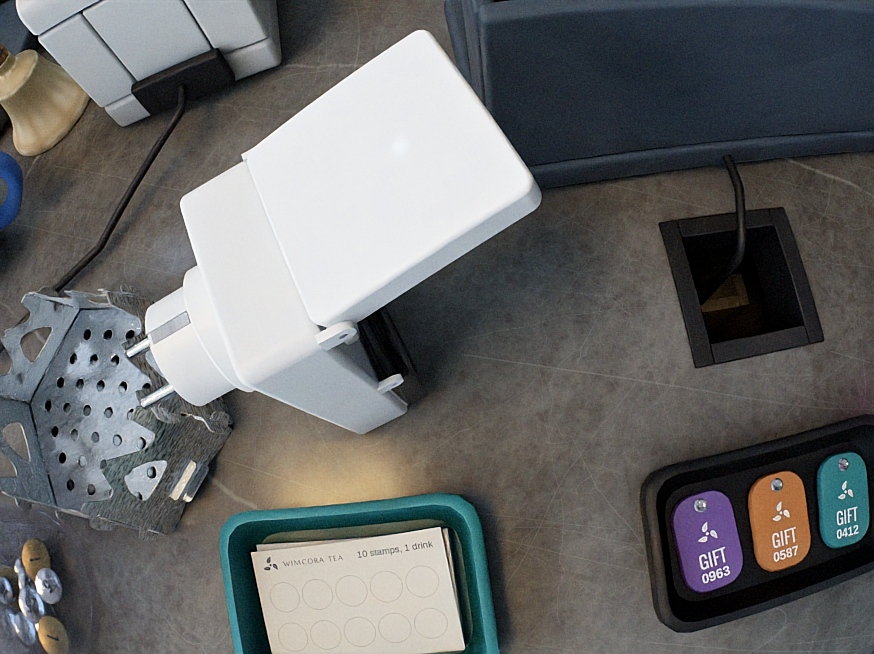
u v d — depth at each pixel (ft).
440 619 0.735
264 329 0.473
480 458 0.836
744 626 0.715
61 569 0.841
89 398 0.868
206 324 0.521
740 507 0.758
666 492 0.773
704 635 0.721
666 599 0.700
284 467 0.860
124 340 0.890
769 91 0.714
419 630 0.733
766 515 0.737
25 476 0.761
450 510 0.785
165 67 0.964
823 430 0.736
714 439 0.804
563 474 0.817
